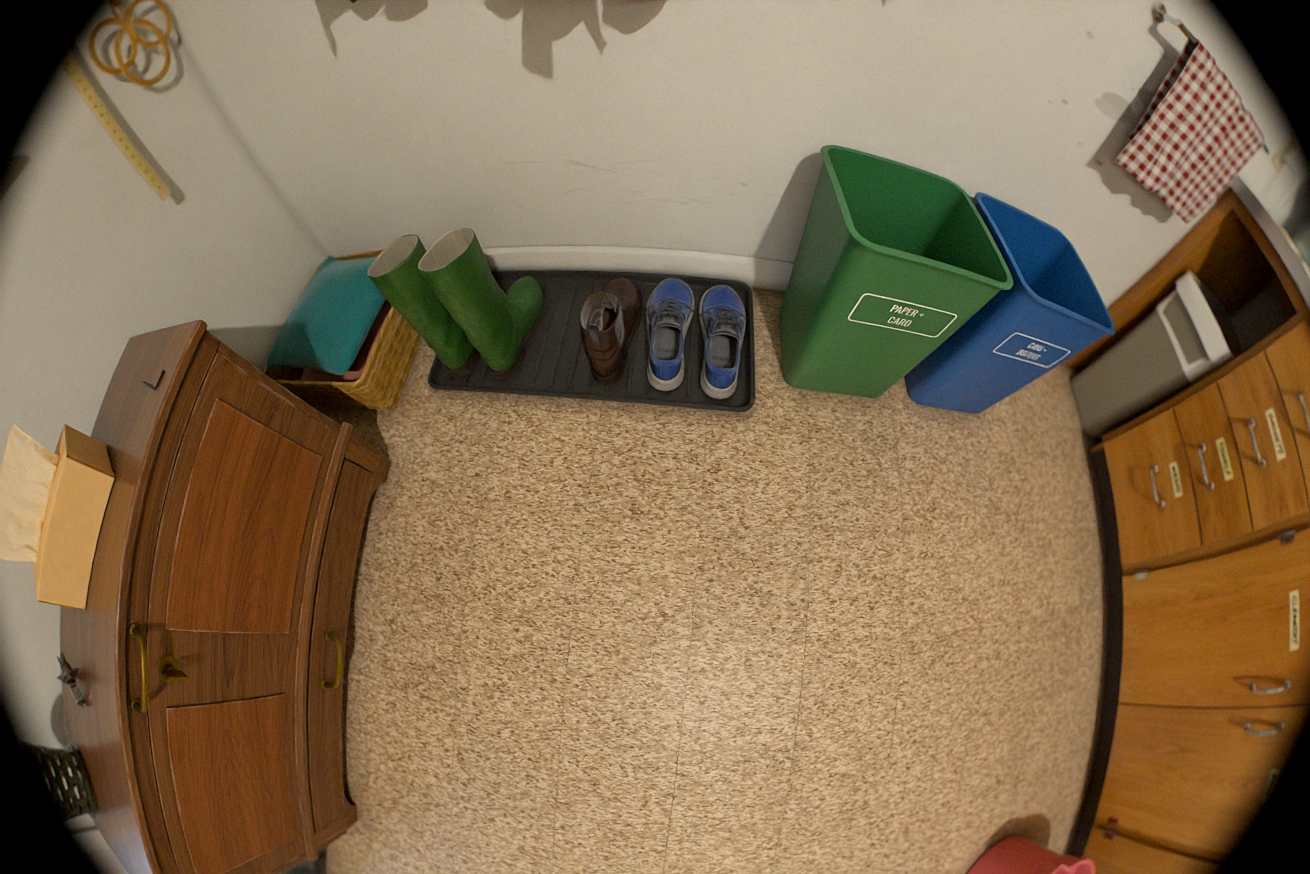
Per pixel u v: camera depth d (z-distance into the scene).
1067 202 0.497
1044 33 0.225
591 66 0.497
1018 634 0.670
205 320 0.537
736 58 0.466
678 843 0.548
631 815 0.574
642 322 0.954
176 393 0.278
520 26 0.414
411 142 0.613
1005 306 0.519
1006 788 0.518
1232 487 0.277
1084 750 0.507
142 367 0.281
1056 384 0.922
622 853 0.537
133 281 0.312
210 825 0.163
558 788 0.593
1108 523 0.725
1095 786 0.425
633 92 0.546
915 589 0.730
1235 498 0.265
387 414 0.876
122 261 0.271
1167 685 0.332
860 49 0.400
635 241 0.907
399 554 0.757
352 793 0.536
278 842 0.272
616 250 0.931
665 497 0.809
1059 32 0.207
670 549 0.772
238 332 0.648
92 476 0.178
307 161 0.590
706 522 0.791
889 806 0.551
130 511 0.205
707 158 0.671
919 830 0.514
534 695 0.665
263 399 0.446
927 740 0.603
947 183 0.552
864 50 0.400
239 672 0.348
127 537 0.196
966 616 0.699
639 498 0.808
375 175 0.678
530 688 0.670
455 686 0.663
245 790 0.265
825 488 0.813
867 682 0.665
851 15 0.349
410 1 0.325
